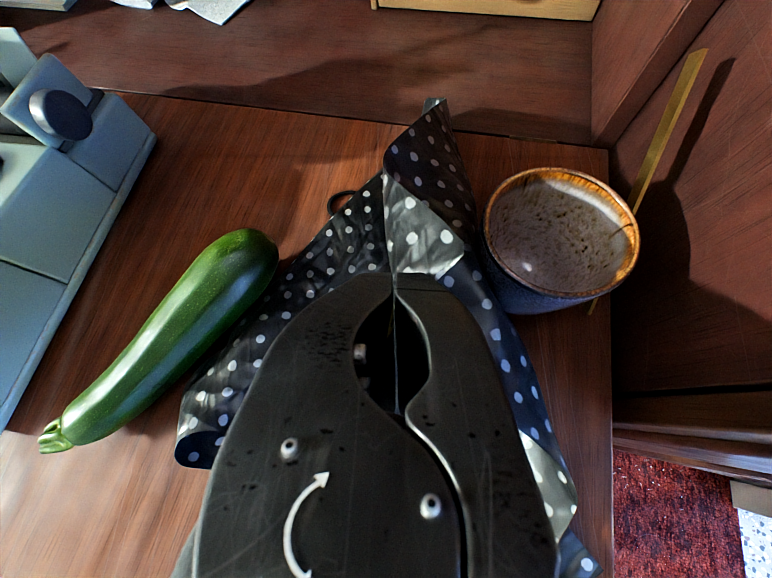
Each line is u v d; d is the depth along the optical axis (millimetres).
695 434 180
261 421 69
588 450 210
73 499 218
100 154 273
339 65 360
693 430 166
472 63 348
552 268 239
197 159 323
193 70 373
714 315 158
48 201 240
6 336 225
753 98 159
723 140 172
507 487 57
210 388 214
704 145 185
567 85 328
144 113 352
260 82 358
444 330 92
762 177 147
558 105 319
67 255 257
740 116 165
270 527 53
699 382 159
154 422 233
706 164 181
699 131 191
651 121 243
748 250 147
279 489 57
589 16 353
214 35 394
